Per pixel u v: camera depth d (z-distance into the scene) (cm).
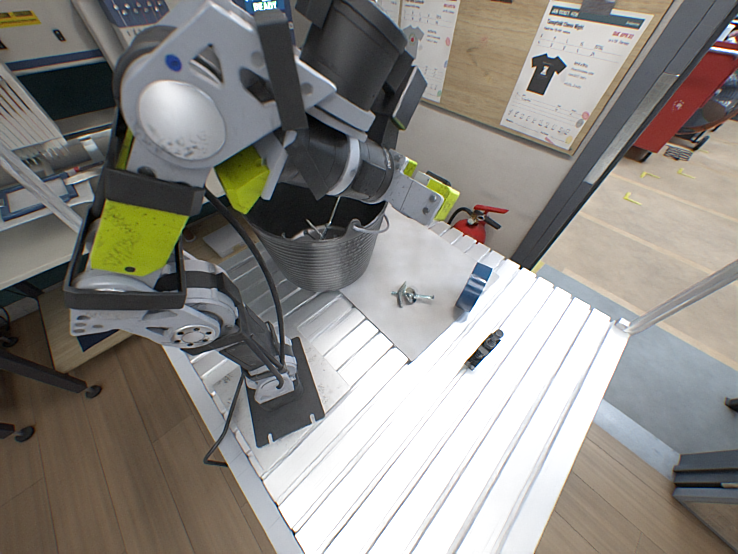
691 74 217.2
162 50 11.3
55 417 123.7
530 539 41.7
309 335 62.4
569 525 102.8
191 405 127.4
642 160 267.6
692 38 52.8
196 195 16.7
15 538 99.1
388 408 53.0
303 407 51.2
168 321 23.2
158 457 114.8
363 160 21.4
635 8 55.8
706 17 50.6
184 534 100.2
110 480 109.8
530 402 53.9
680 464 113.9
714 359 144.0
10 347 144.1
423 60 92.7
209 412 52.5
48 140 82.1
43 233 87.5
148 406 127.0
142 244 17.9
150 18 82.2
